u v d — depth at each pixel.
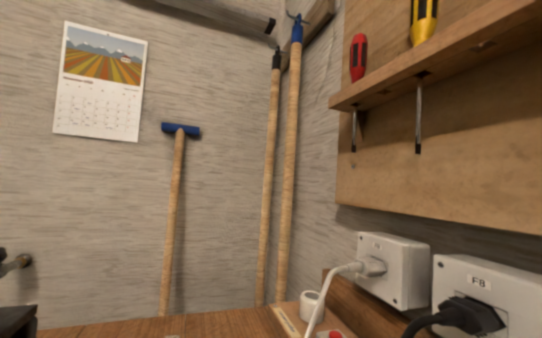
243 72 0.899
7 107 0.670
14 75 0.680
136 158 0.771
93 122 0.728
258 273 0.747
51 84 0.702
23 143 0.681
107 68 0.744
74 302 0.706
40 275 0.682
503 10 0.178
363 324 0.377
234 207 0.876
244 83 0.901
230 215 0.869
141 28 0.786
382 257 0.317
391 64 0.275
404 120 0.320
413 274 0.292
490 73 0.231
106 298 0.732
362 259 0.319
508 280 0.195
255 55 0.917
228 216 0.867
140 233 0.767
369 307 0.368
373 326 0.358
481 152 0.232
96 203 0.730
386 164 0.344
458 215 0.247
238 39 0.896
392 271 0.300
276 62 0.780
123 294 0.749
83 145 0.727
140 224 0.767
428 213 0.277
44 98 0.698
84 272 0.716
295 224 0.703
